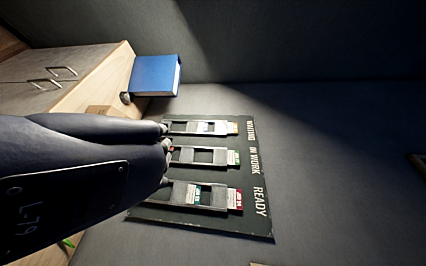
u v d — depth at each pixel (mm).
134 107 718
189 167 559
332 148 560
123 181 65
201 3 535
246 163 544
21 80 510
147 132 82
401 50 621
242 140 609
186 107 806
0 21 670
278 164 544
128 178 68
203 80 908
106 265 415
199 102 820
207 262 395
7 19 664
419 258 357
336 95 736
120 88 613
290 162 544
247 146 589
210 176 528
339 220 420
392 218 410
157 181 96
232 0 518
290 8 523
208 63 783
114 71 575
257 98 788
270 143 604
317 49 653
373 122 613
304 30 586
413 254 362
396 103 662
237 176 517
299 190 481
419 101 655
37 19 651
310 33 594
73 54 618
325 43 625
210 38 654
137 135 75
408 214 411
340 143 570
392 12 505
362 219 416
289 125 651
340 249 382
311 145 578
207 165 542
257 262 384
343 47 633
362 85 761
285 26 579
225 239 422
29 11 622
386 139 559
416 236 382
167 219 456
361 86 757
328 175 500
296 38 618
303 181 497
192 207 452
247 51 695
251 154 564
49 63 583
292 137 611
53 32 702
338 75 773
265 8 530
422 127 574
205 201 477
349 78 784
